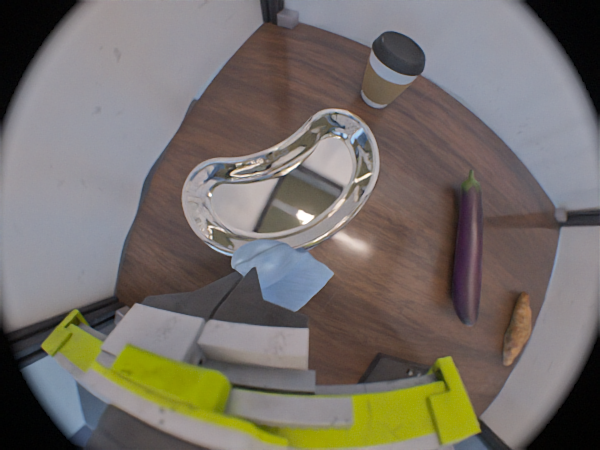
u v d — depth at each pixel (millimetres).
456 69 221
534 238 270
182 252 254
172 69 188
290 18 242
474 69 199
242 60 263
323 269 246
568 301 199
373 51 171
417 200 263
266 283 146
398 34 160
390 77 185
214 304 81
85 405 1038
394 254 261
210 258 255
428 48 217
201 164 224
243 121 260
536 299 268
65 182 122
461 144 268
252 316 75
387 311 259
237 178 252
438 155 266
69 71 71
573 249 225
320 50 266
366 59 268
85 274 181
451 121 269
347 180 261
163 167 256
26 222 83
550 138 182
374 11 203
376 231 261
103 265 216
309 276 250
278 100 262
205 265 255
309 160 260
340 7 214
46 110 71
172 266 253
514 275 266
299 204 258
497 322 263
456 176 266
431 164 265
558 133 159
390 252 261
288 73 264
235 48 258
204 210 247
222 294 91
